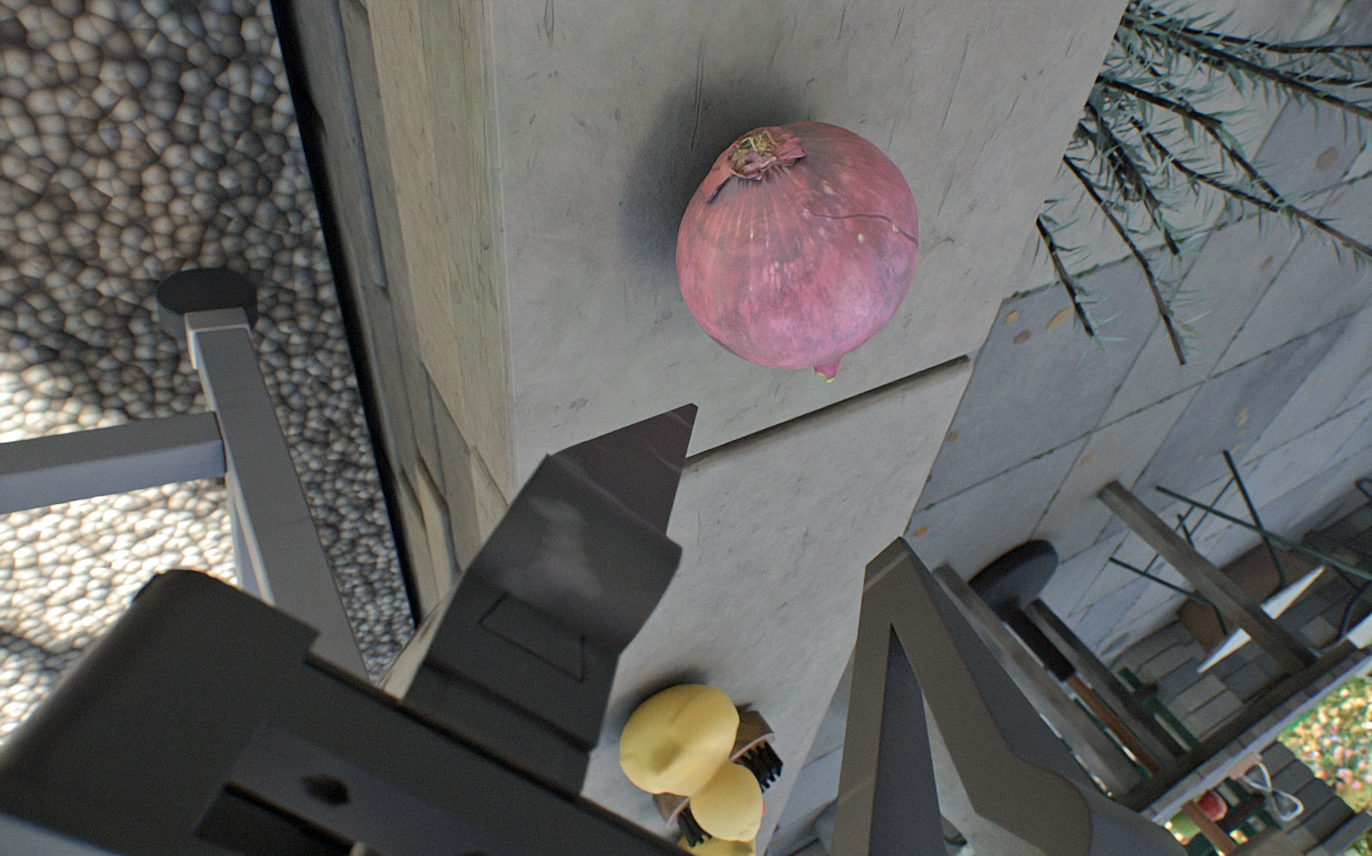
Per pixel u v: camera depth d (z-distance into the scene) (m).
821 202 0.233
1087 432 2.201
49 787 0.059
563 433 0.328
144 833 0.059
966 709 0.137
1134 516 2.497
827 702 0.705
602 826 0.082
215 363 0.615
